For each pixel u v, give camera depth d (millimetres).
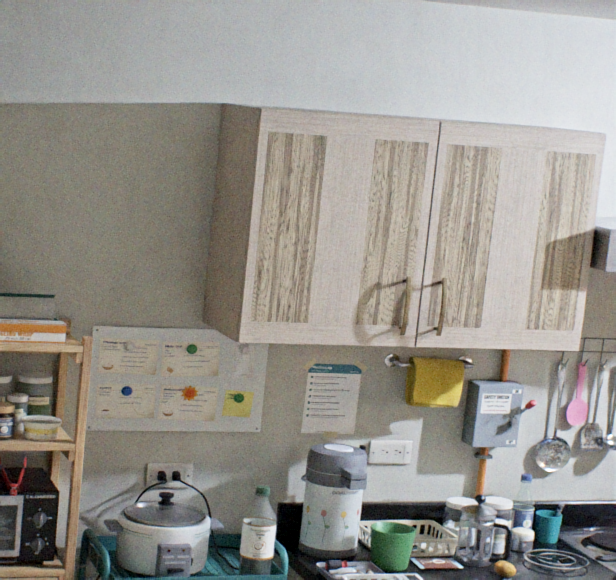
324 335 3939
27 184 3972
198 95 4067
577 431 4576
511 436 4428
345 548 4196
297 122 3824
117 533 4005
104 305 4086
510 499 4547
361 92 4200
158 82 4029
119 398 4130
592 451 4603
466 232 4009
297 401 4295
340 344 3957
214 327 4066
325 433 4335
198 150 4092
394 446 4399
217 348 4188
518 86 4334
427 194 3959
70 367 4086
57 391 4051
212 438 4238
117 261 4076
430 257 3991
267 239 3851
